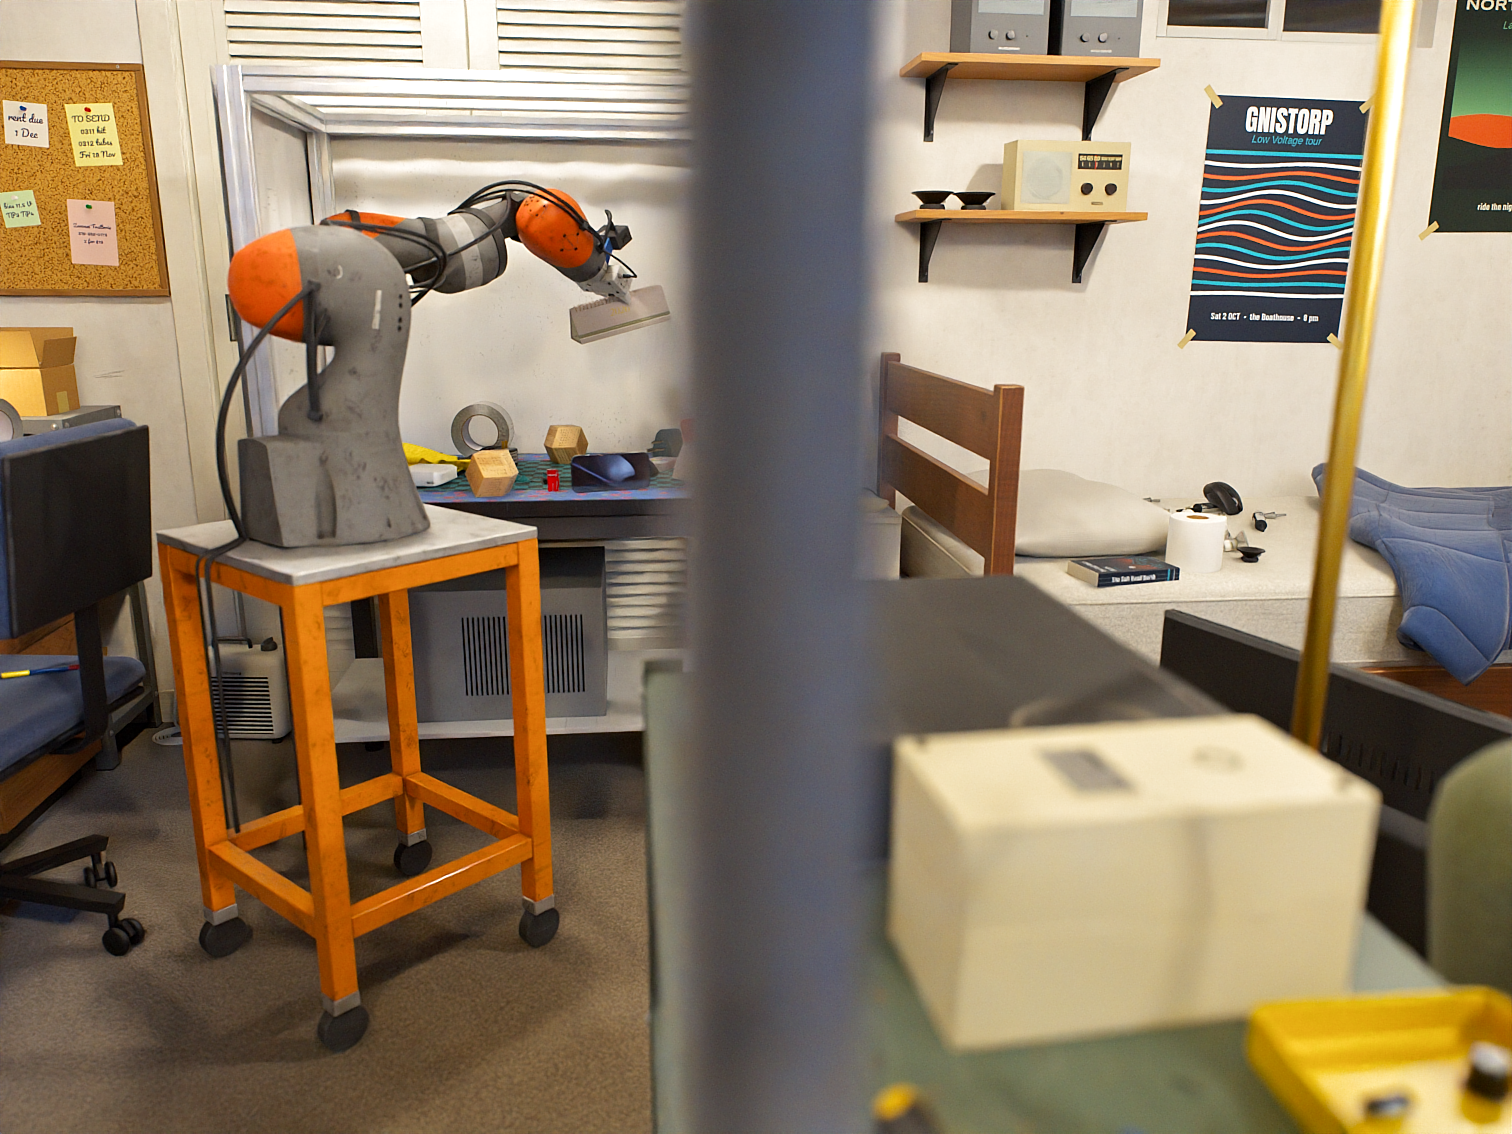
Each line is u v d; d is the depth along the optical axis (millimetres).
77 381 2734
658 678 1029
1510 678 2243
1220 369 3041
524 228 2183
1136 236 2930
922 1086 509
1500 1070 491
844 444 180
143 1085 1623
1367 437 3135
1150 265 2952
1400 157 2955
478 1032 1741
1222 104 2871
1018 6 2596
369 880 2180
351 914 1671
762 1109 208
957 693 735
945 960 535
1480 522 2493
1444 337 3089
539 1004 1809
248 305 1614
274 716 2789
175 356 2744
